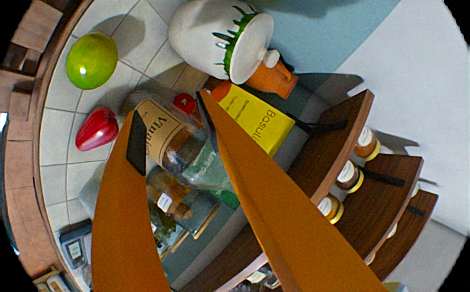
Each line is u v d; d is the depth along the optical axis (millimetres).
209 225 567
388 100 232
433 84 81
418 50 75
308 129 505
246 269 264
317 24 213
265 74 373
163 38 202
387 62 158
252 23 150
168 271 610
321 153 322
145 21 147
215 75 228
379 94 246
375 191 335
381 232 220
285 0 198
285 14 238
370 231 261
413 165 213
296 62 395
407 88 154
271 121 395
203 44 175
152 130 188
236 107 410
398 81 165
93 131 139
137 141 54
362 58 206
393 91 198
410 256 285
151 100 208
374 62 188
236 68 201
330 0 139
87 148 144
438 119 103
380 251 304
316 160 328
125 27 126
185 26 166
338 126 291
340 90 367
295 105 520
